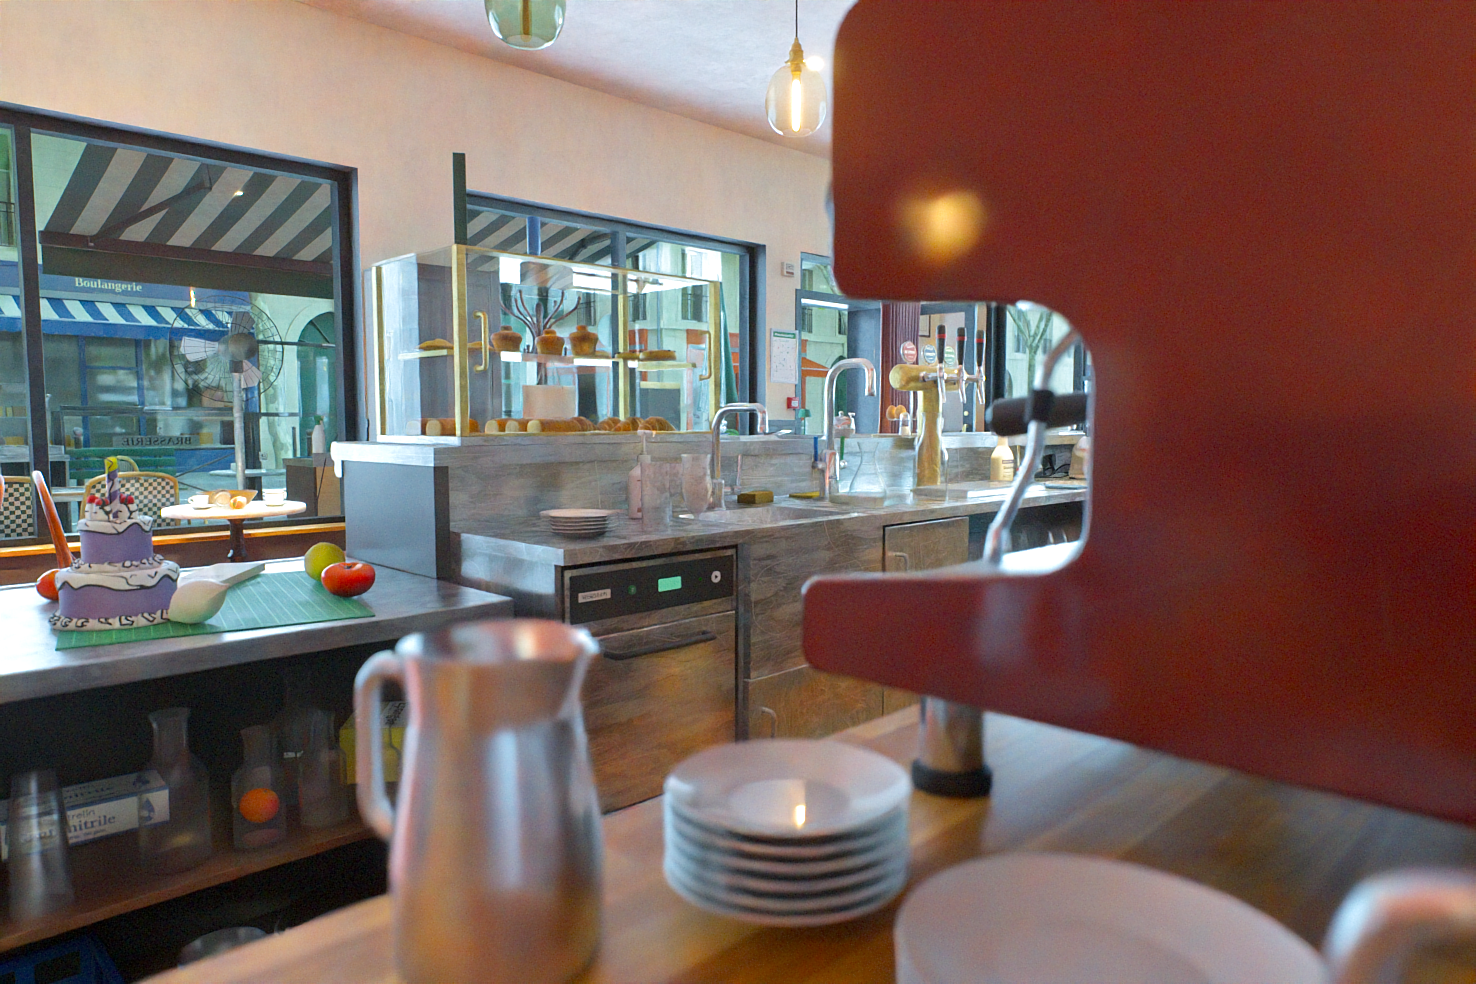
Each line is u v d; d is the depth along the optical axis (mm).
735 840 428
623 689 1893
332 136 5025
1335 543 390
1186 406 429
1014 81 480
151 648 1402
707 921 444
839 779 490
